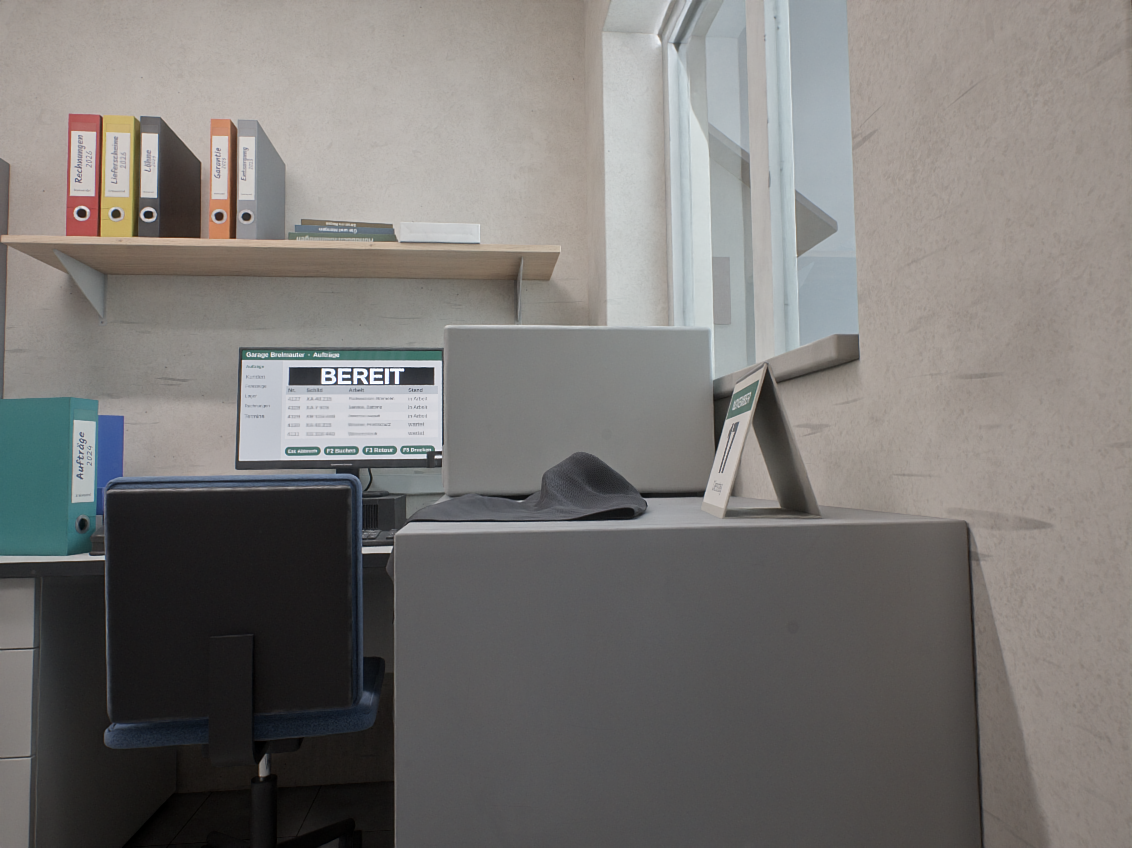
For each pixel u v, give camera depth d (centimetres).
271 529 128.5
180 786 208.6
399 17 228.0
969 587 52.1
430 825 47.3
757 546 50.6
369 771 214.3
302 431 193.3
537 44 232.2
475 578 48.5
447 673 47.9
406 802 47.2
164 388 214.3
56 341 211.9
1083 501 42.6
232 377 216.5
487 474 95.2
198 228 215.3
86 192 186.8
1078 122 42.8
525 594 48.8
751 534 50.6
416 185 225.6
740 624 50.2
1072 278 43.3
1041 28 45.5
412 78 227.4
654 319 200.2
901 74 60.4
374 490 217.1
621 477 74.8
